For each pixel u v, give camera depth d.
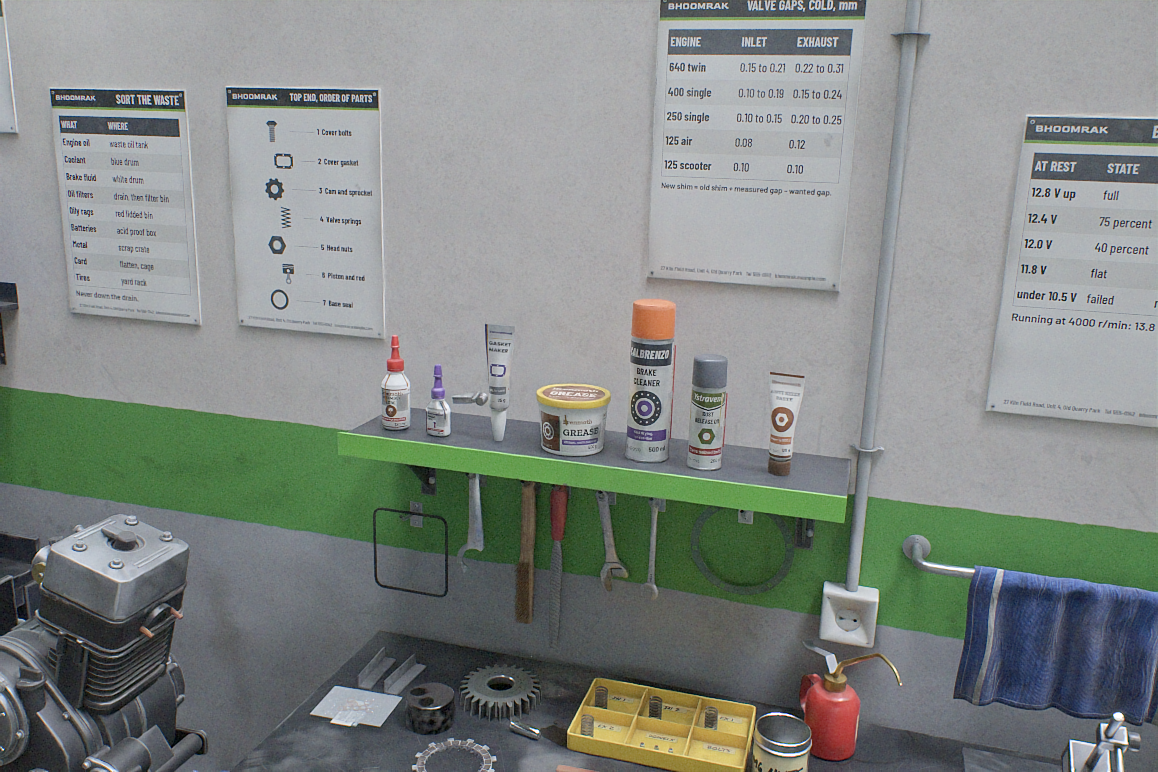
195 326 1.819
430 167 1.608
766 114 1.429
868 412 1.467
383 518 1.792
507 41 1.522
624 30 1.466
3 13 1.783
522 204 1.576
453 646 1.785
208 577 1.947
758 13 1.401
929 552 1.504
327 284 1.710
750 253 1.481
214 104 1.701
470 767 1.444
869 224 1.425
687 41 1.438
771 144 1.436
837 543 1.548
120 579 1.392
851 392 1.488
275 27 1.634
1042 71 1.315
